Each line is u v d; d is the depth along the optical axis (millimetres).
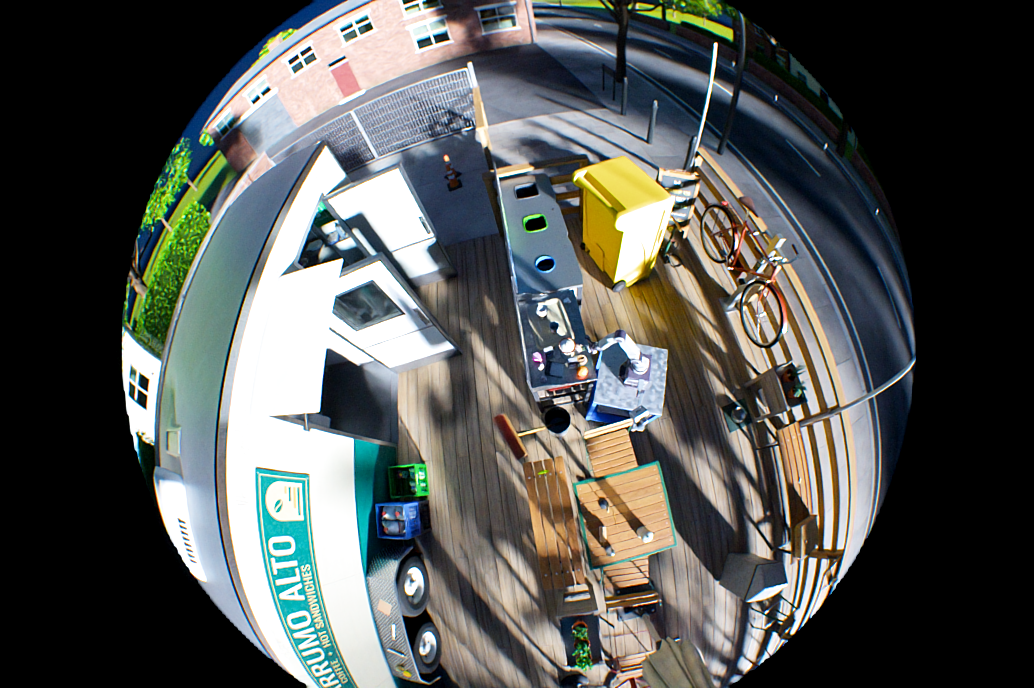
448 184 4876
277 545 1213
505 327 3537
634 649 1869
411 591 2162
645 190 2407
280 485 1447
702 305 3254
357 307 4066
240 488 1117
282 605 964
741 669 1121
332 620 1301
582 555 2431
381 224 2887
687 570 2162
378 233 2983
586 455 2549
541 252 2701
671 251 3627
